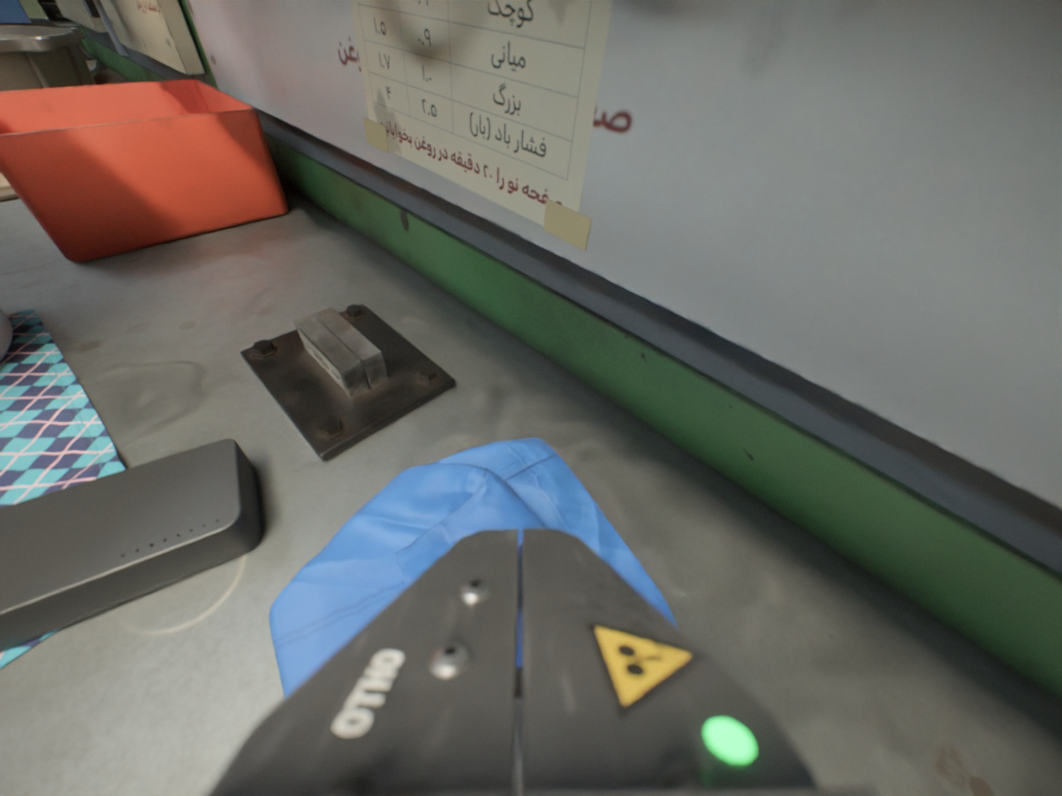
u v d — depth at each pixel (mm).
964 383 135
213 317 332
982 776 156
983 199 113
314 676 59
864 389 158
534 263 306
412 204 384
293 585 179
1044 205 105
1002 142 105
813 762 157
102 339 304
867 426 196
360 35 266
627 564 208
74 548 169
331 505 221
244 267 392
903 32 108
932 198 120
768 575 210
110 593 170
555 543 101
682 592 201
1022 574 164
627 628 70
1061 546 163
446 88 235
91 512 181
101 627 172
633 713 53
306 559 200
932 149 115
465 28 206
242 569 194
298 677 163
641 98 164
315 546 205
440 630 69
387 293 376
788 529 231
